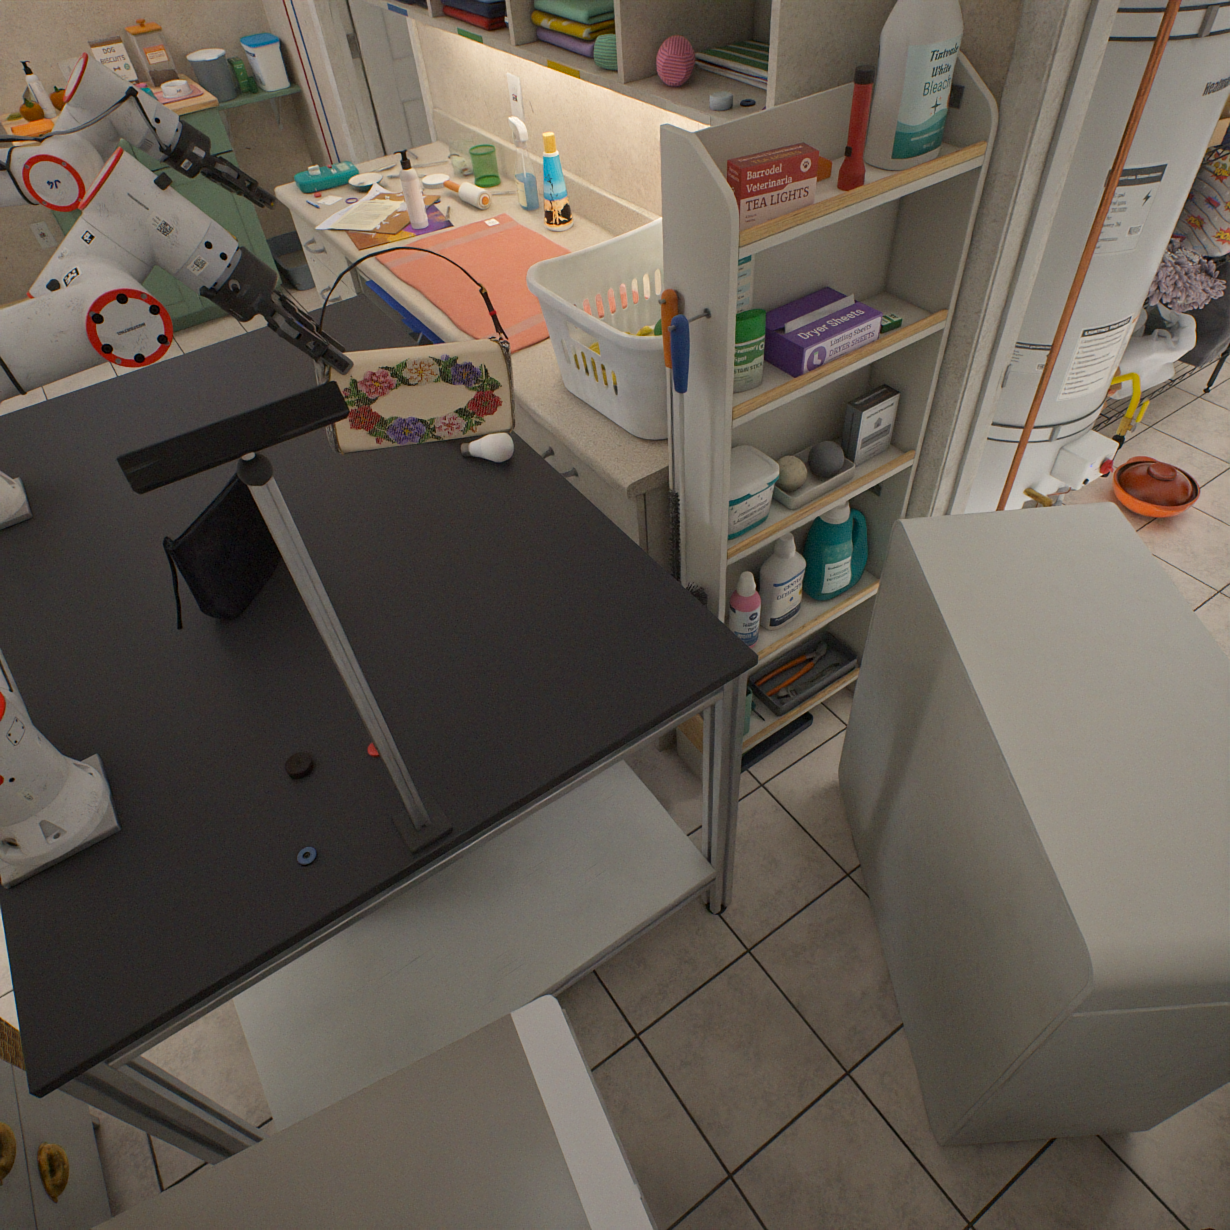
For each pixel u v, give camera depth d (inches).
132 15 142.94
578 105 85.63
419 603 54.63
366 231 94.36
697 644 50.63
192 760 47.22
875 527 74.95
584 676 49.51
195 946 39.79
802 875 76.91
